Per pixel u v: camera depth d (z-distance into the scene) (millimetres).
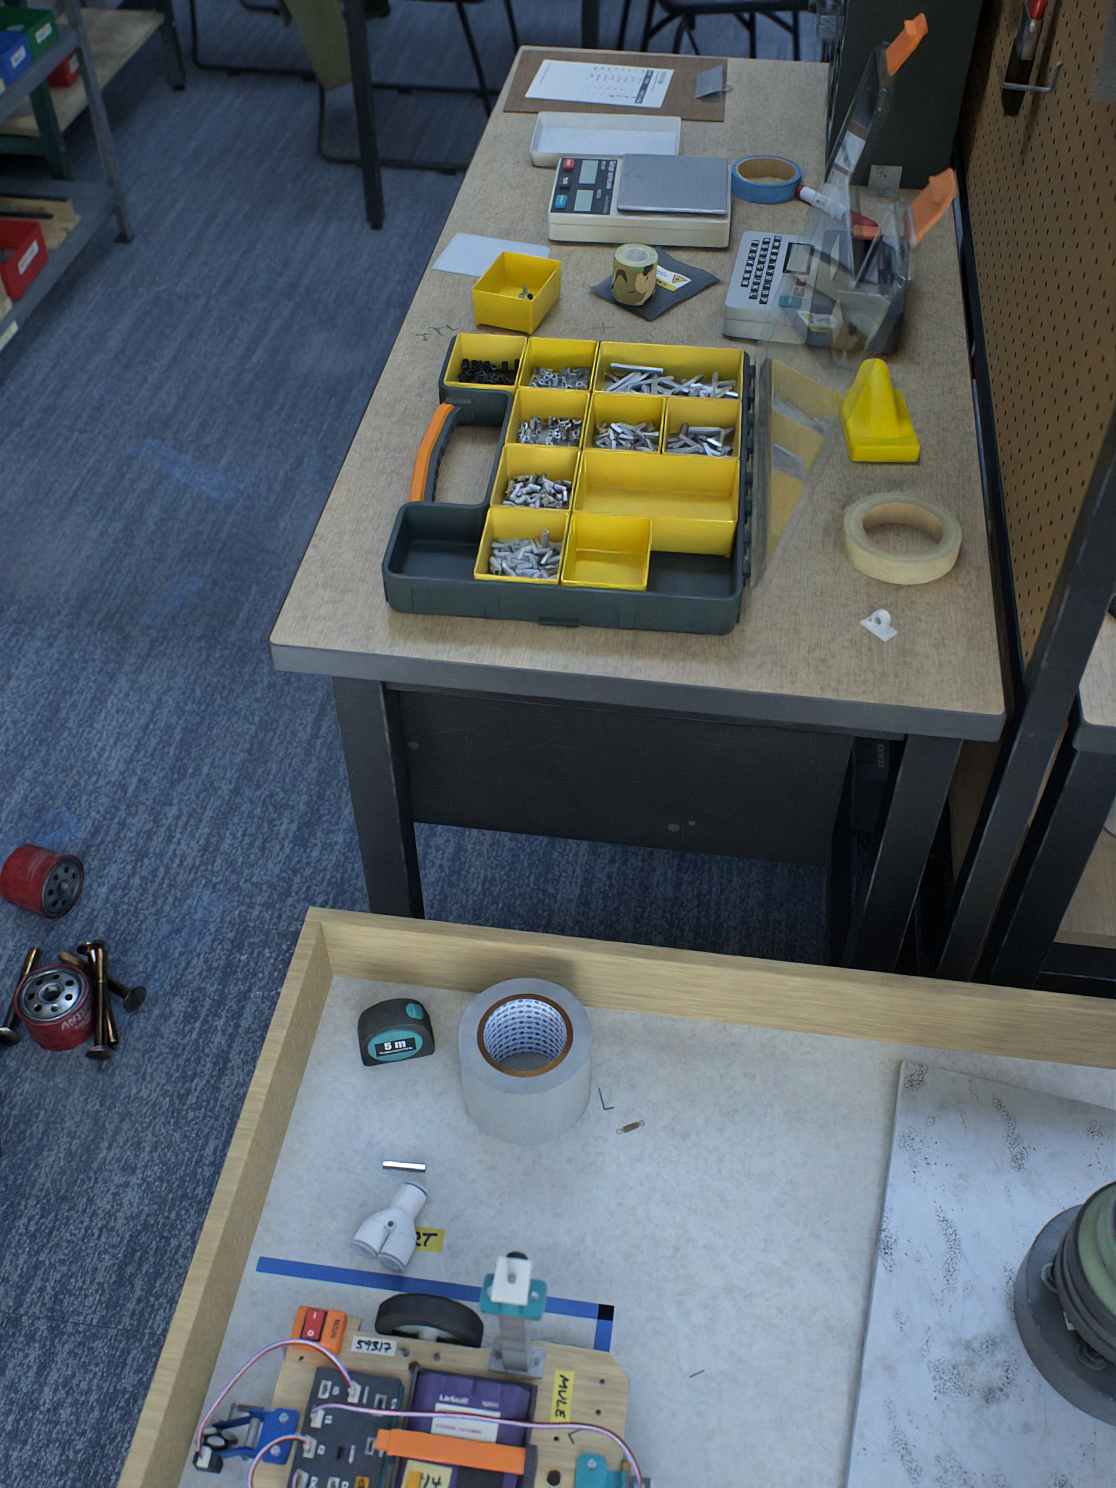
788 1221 1274
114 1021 1998
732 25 4648
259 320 3348
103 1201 1831
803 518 1368
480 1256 1251
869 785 2202
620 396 1421
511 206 1816
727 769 1411
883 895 1440
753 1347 1197
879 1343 1184
